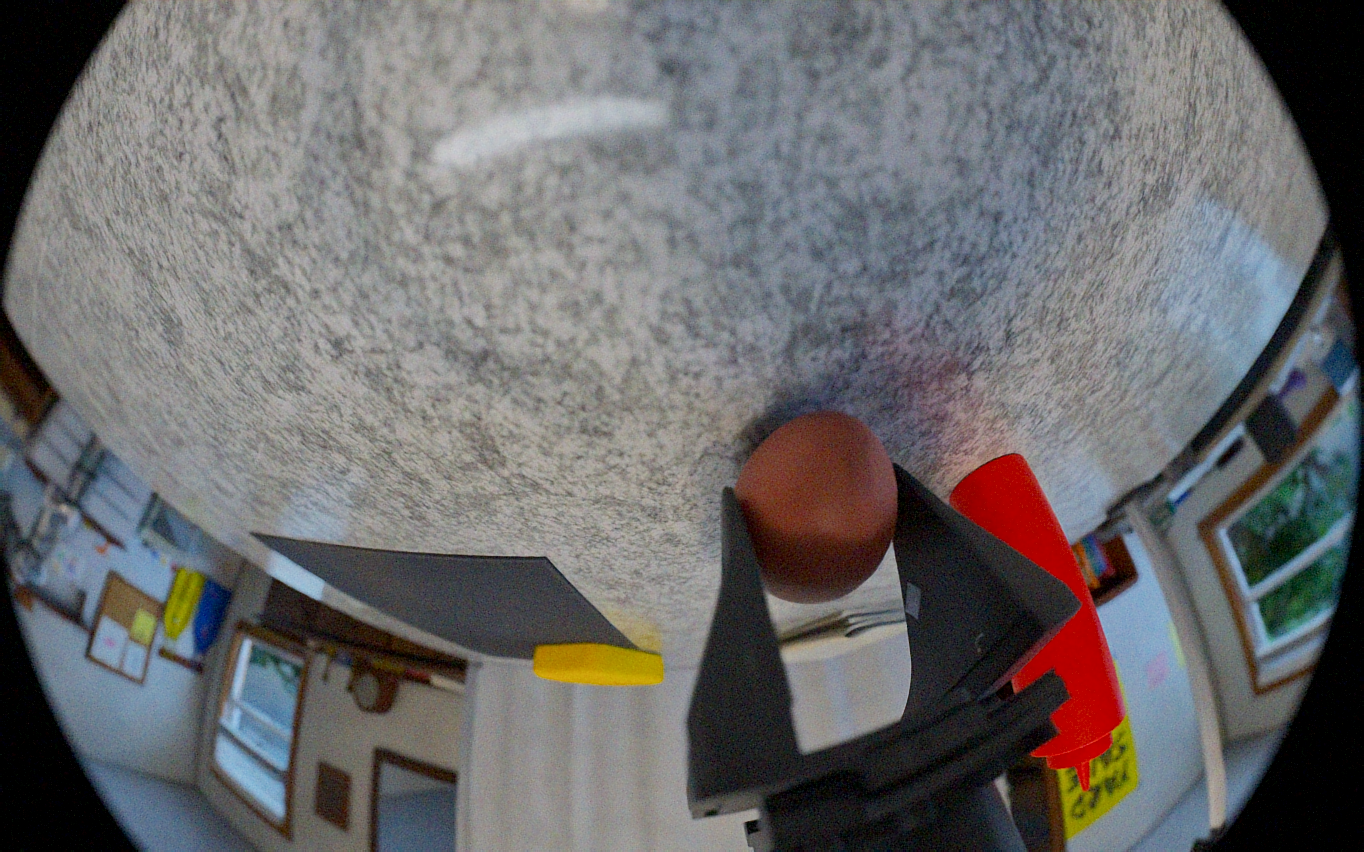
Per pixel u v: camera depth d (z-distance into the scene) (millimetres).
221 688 1006
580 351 108
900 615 452
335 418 122
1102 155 52
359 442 134
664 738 677
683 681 771
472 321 97
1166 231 61
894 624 432
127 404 93
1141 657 760
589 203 77
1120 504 293
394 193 67
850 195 76
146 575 812
